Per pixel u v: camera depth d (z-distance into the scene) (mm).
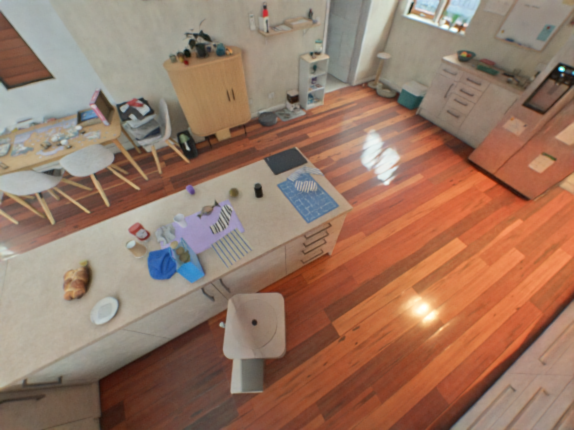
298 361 1844
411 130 3652
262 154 3364
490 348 1866
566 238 2454
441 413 1634
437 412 1638
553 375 1346
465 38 3134
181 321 1642
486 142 2851
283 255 1701
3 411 1089
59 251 1476
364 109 4039
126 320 1223
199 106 2913
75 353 1210
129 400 1710
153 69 2739
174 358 1869
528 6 2496
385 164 3193
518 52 2734
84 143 2408
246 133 3678
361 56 4140
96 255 1455
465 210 2702
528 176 2615
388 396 1700
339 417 1635
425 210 2712
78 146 2379
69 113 3356
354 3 3687
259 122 3813
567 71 2029
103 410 1675
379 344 1903
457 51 3114
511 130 2577
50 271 1395
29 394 1234
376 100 4215
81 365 1352
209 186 1794
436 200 2799
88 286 1336
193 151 3232
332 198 1695
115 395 1728
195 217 1618
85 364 1369
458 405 1657
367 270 2287
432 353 1856
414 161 3220
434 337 1925
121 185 3046
